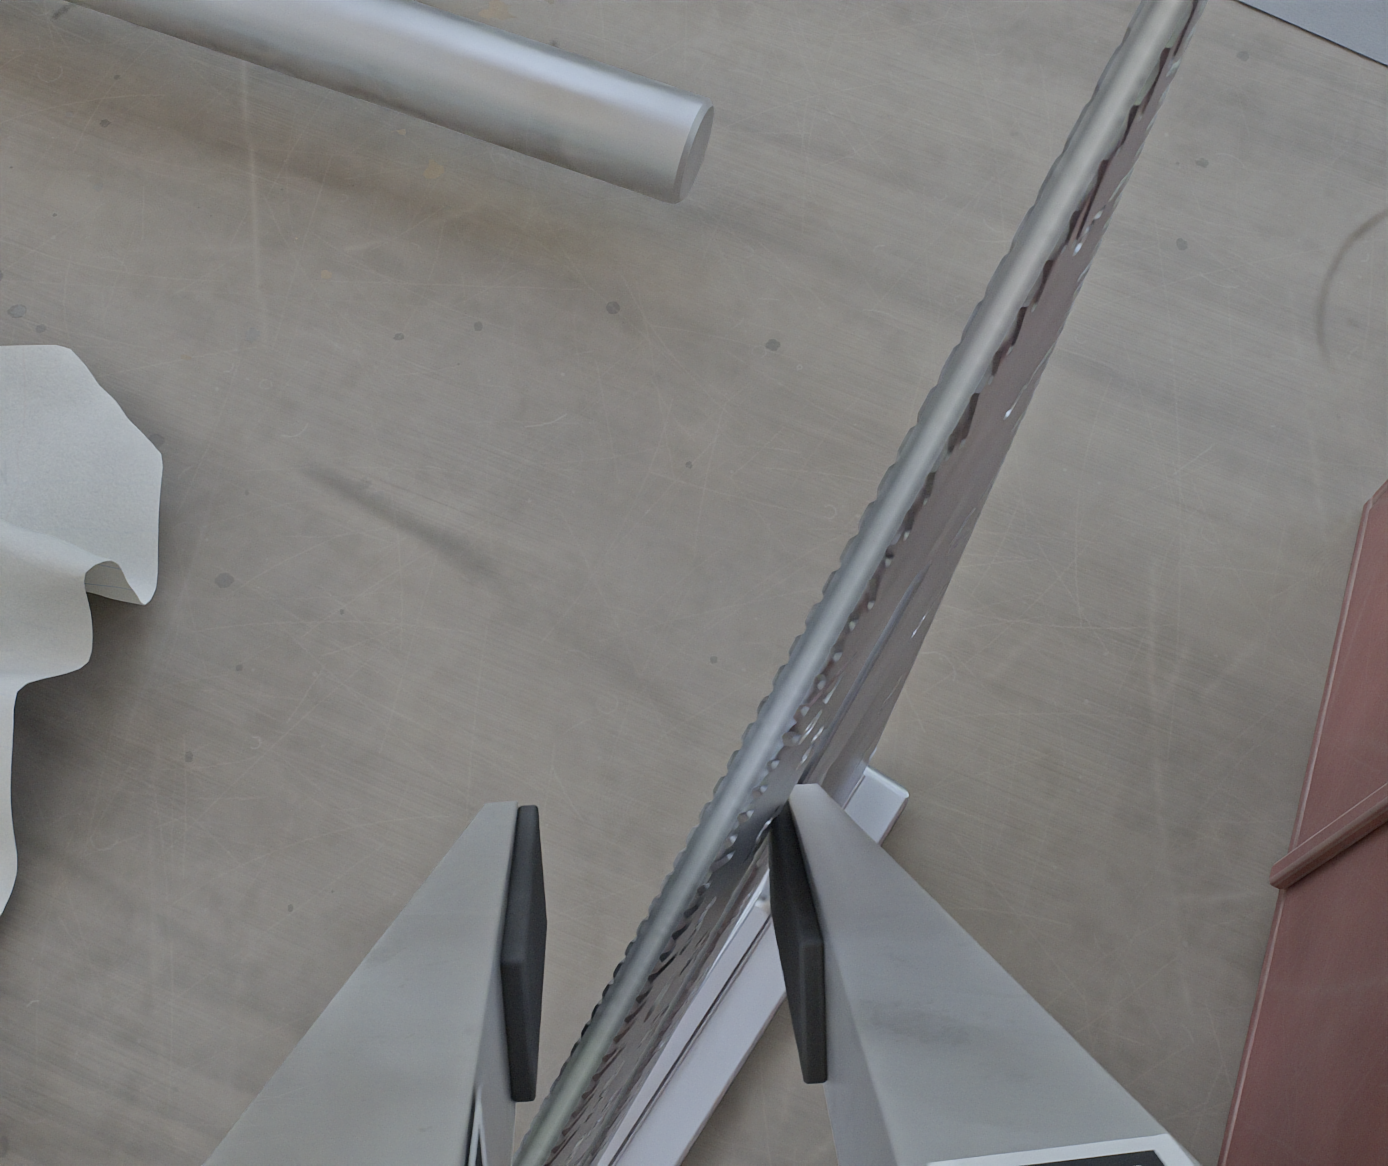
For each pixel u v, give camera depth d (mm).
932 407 123
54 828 269
